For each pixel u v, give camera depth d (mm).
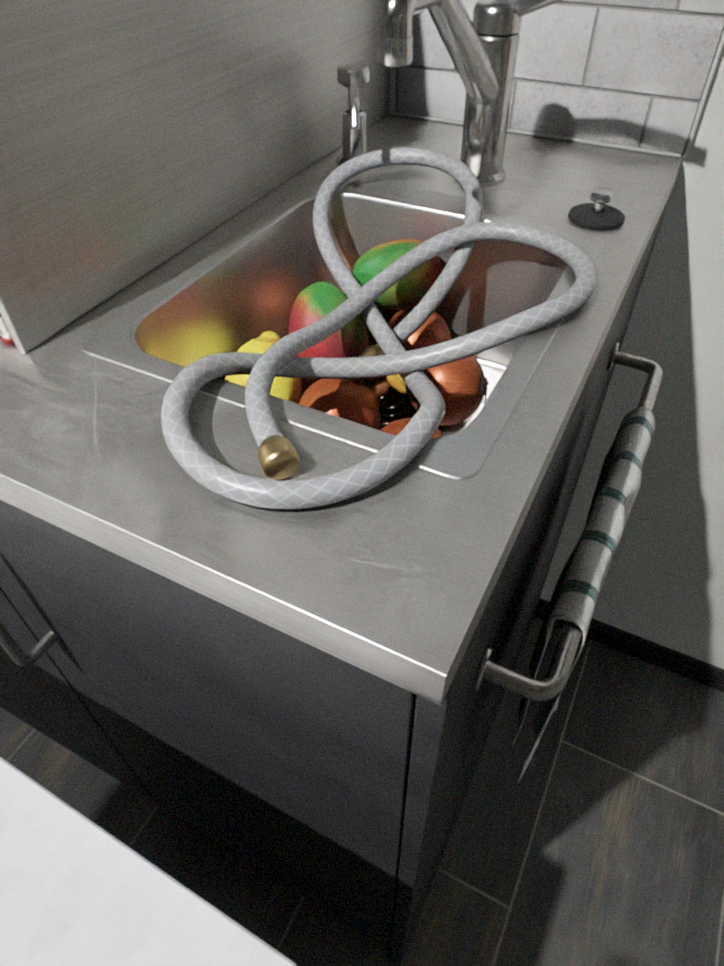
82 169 454
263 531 344
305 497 342
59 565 480
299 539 340
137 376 442
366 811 525
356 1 687
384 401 645
